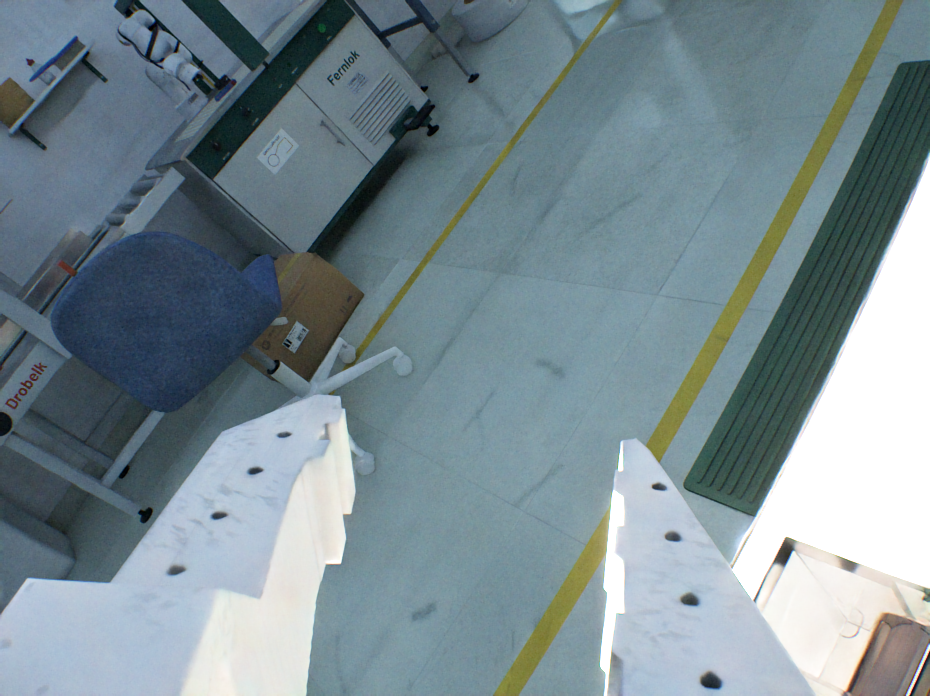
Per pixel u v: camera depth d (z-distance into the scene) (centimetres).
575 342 170.1
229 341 166.7
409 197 287.5
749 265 148.8
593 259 185.1
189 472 265.4
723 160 175.2
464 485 164.8
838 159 149.8
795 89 173.4
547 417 160.9
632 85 227.5
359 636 156.3
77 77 291.1
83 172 300.3
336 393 228.9
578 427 152.9
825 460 27.0
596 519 135.3
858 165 144.3
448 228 248.4
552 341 175.8
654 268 167.8
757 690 5.3
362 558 171.9
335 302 251.0
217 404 286.7
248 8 329.2
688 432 133.8
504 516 151.0
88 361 158.8
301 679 7.7
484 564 146.3
